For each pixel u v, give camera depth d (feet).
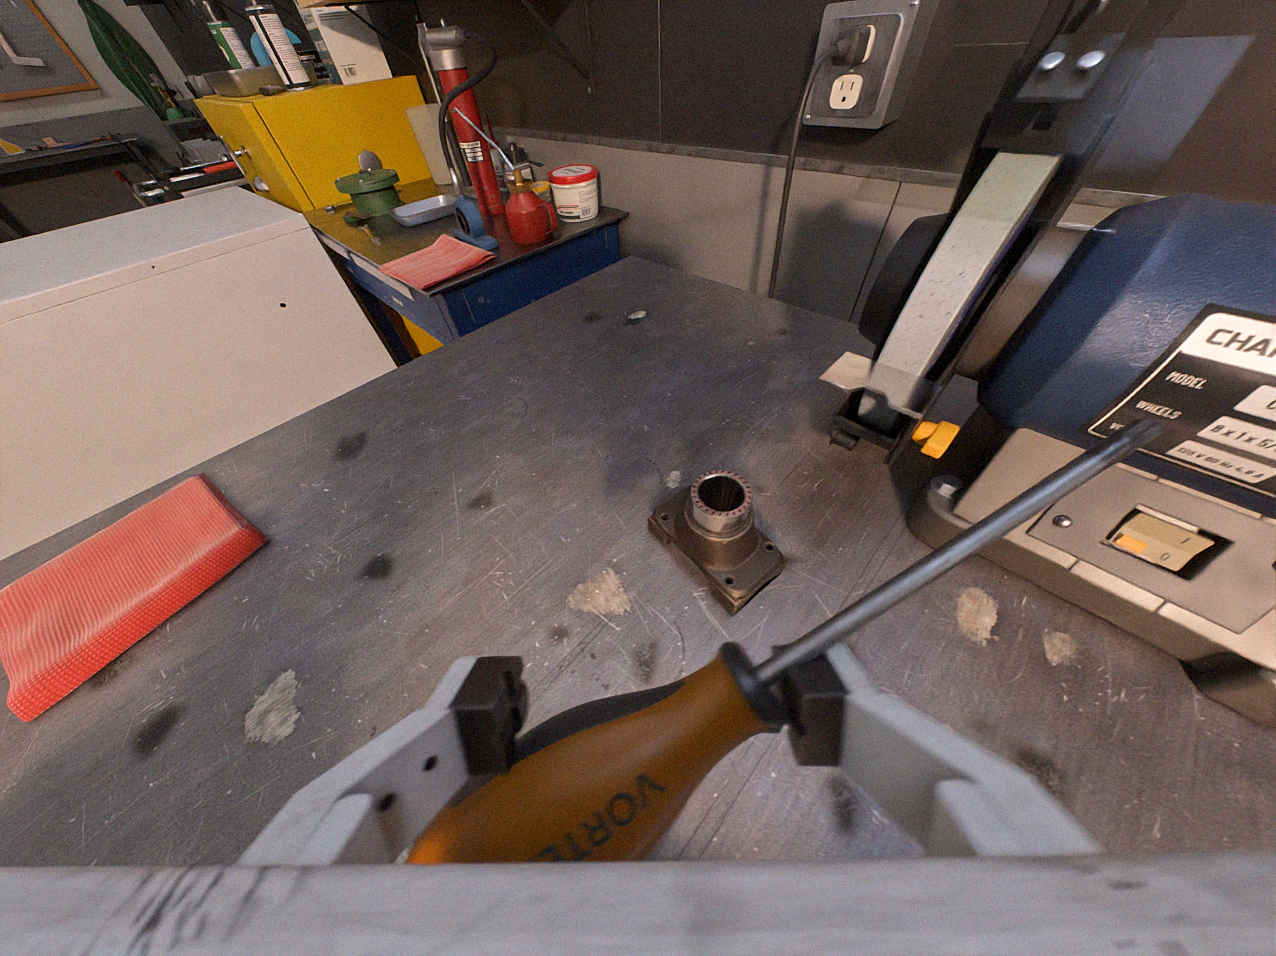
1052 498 0.251
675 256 2.797
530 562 1.024
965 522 0.875
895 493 1.079
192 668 0.909
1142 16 0.464
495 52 2.263
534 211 2.433
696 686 0.268
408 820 0.230
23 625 0.992
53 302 2.425
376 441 1.385
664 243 2.798
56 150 9.337
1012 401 0.765
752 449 1.226
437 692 0.265
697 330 1.706
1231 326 0.547
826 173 1.889
